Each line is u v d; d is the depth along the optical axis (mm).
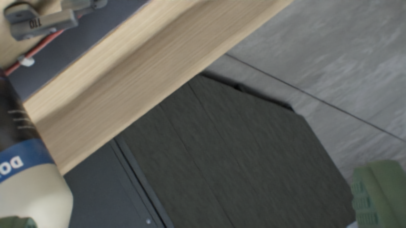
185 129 2977
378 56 5248
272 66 4320
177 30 917
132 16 835
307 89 5021
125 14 837
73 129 995
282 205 3447
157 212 2381
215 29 970
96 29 846
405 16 4833
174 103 3056
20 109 757
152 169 2475
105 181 2435
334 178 4728
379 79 5758
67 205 735
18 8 735
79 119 980
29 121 757
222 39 1007
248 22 1005
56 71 857
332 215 4111
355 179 225
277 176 3670
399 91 6410
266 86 4548
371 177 214
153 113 2791
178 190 2549
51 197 720
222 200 2841
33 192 716
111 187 2427
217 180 2928
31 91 865
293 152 4242
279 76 4522
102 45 851
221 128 3383
